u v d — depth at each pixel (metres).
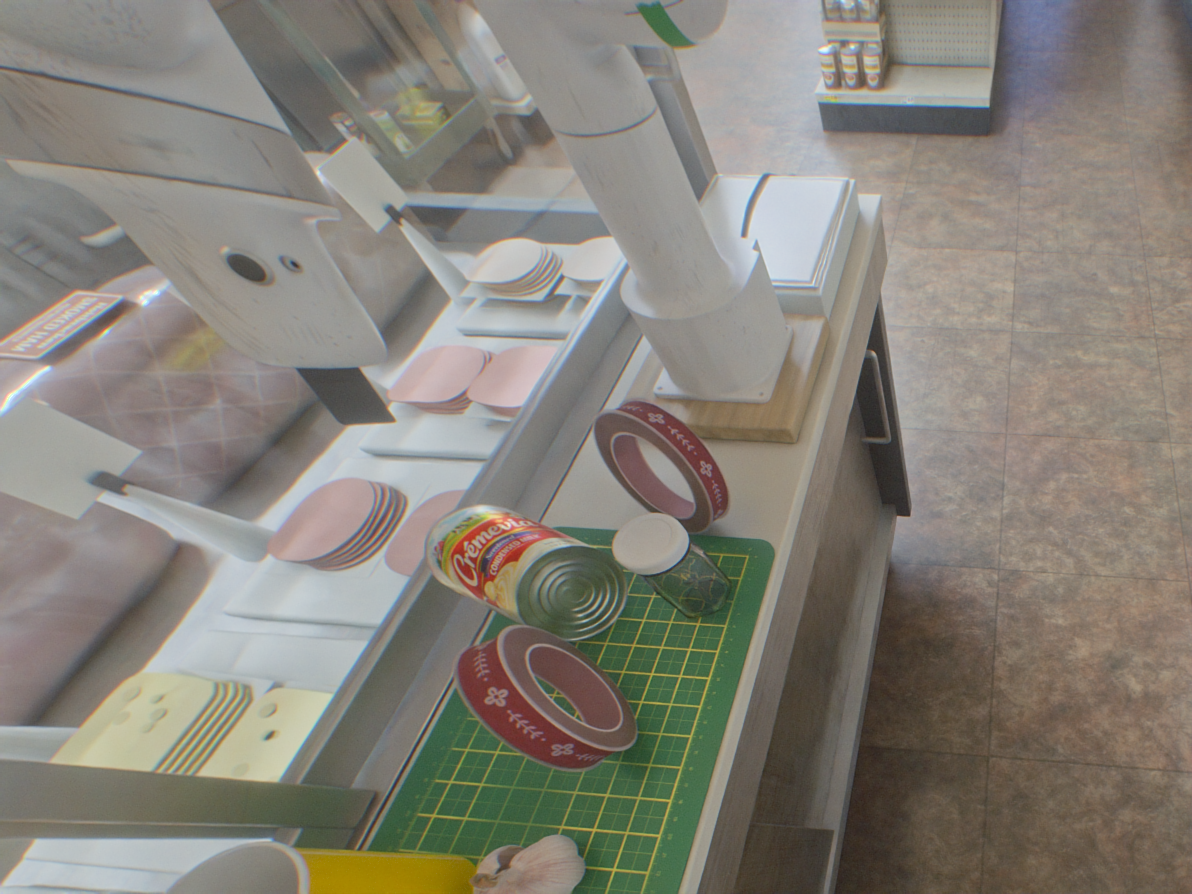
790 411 0.442
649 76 0.505
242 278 0.165
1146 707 1.157
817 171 2.239
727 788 0.345
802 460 0.440
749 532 0.407
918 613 1.267
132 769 0.224
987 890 0.996
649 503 0.380
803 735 0.734
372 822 0.313
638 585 0.383
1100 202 2.111
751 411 0.442
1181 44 2.836
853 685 0.984
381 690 0.331
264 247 0.170
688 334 0.390
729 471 0.435
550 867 0.269
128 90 0.142
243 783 0.258
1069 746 1.119
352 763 0.318
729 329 0.401
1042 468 1.474
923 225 2.043
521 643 0.267
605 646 0.361
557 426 0.450
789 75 2.686
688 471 0.338
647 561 0.296
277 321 0.179
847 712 0.960
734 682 0.348
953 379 1.643
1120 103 2.516
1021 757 1.110
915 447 1.513
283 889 0.244
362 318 0.202
